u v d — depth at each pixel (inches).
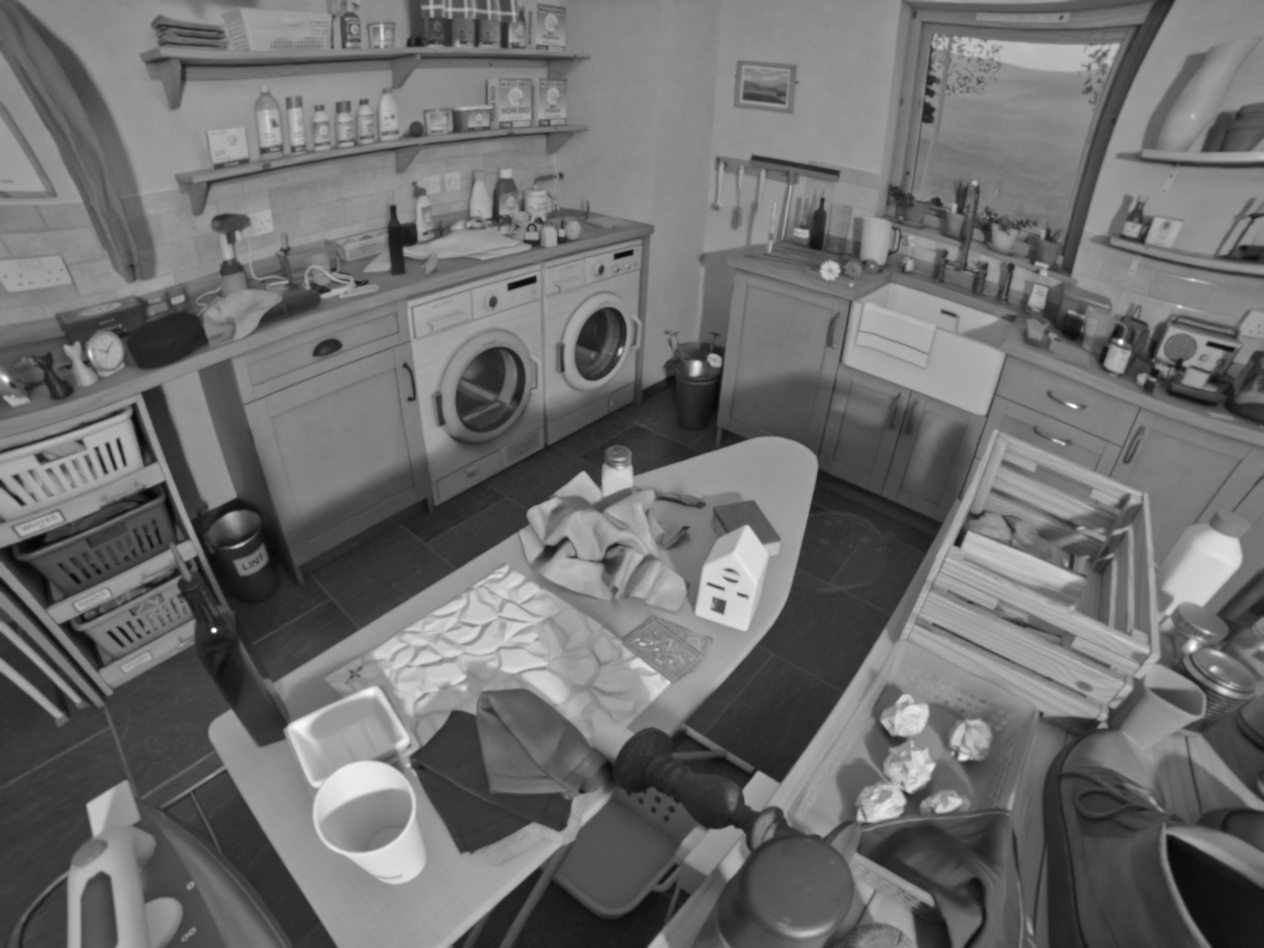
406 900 17.85
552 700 26.34
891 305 95.68
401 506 86.36
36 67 39.99
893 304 95.38
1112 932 15.38
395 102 78.25
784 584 33.31
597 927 44.20
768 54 95.92
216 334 58.24
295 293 64.98
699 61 98.74
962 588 26.38
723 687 68.37
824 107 94.46
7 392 43.60
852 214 100.22
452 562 83.99
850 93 90.37
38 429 45.24
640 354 119.75
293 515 72.03
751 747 61.38
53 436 53.51
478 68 92.21
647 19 88.78
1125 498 32.15
